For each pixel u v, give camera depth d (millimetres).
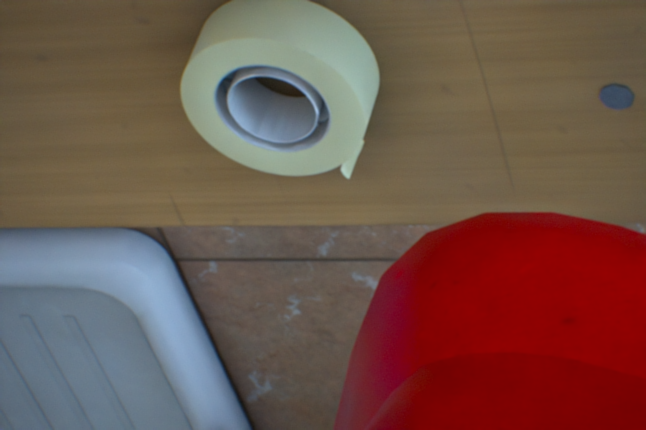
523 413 100
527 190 574
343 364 2086
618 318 110
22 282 2004
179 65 569
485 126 558
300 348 2082
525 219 122
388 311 118
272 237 1952
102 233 1990
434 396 104
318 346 2072
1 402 2238
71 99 591
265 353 2104
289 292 2013
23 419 2254
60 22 567
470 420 100
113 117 593
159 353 2042
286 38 526
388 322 117
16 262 1998
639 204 567
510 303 112
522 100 546
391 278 121
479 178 575
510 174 570
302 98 566
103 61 575
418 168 578
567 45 527
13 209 639
